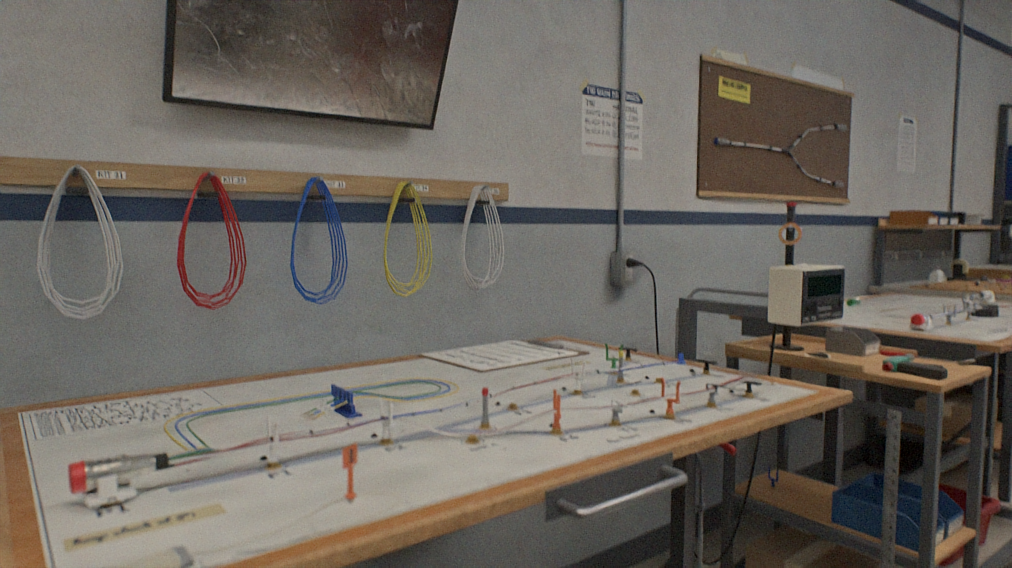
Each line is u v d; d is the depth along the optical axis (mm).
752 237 2694
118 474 693
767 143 2691
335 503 702
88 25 1286
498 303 1932
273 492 730
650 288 2334
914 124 3538
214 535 628
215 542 614
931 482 1435
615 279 2189
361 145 1643
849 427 3312
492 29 1858
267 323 1531
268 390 1180
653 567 2358
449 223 1813
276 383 1233
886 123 3344
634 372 1336
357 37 1483
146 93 1353
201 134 1420
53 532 633
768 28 2668
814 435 3104
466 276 1799
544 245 2025
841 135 3050
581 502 782
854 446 3358
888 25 3290
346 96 1528
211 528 643
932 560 1450
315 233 1587
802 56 2833
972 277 3626
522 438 919
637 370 1355
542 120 1988
